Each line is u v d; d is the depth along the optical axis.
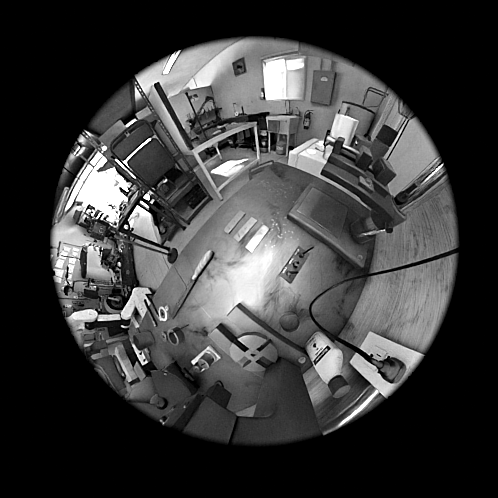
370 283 0.166
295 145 1.641
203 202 1.393
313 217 0.248
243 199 0.349
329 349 0.100
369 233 0.137
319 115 0.824
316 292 0.213
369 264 0.201
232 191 1.501
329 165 0.117
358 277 0.159
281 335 0.182
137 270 1.296
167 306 0.237
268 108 1.149
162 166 0.599
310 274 0.232
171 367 0.128
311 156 0.360
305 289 0.221
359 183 0.092
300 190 0.332
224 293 0.246
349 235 0.216
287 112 1.078
